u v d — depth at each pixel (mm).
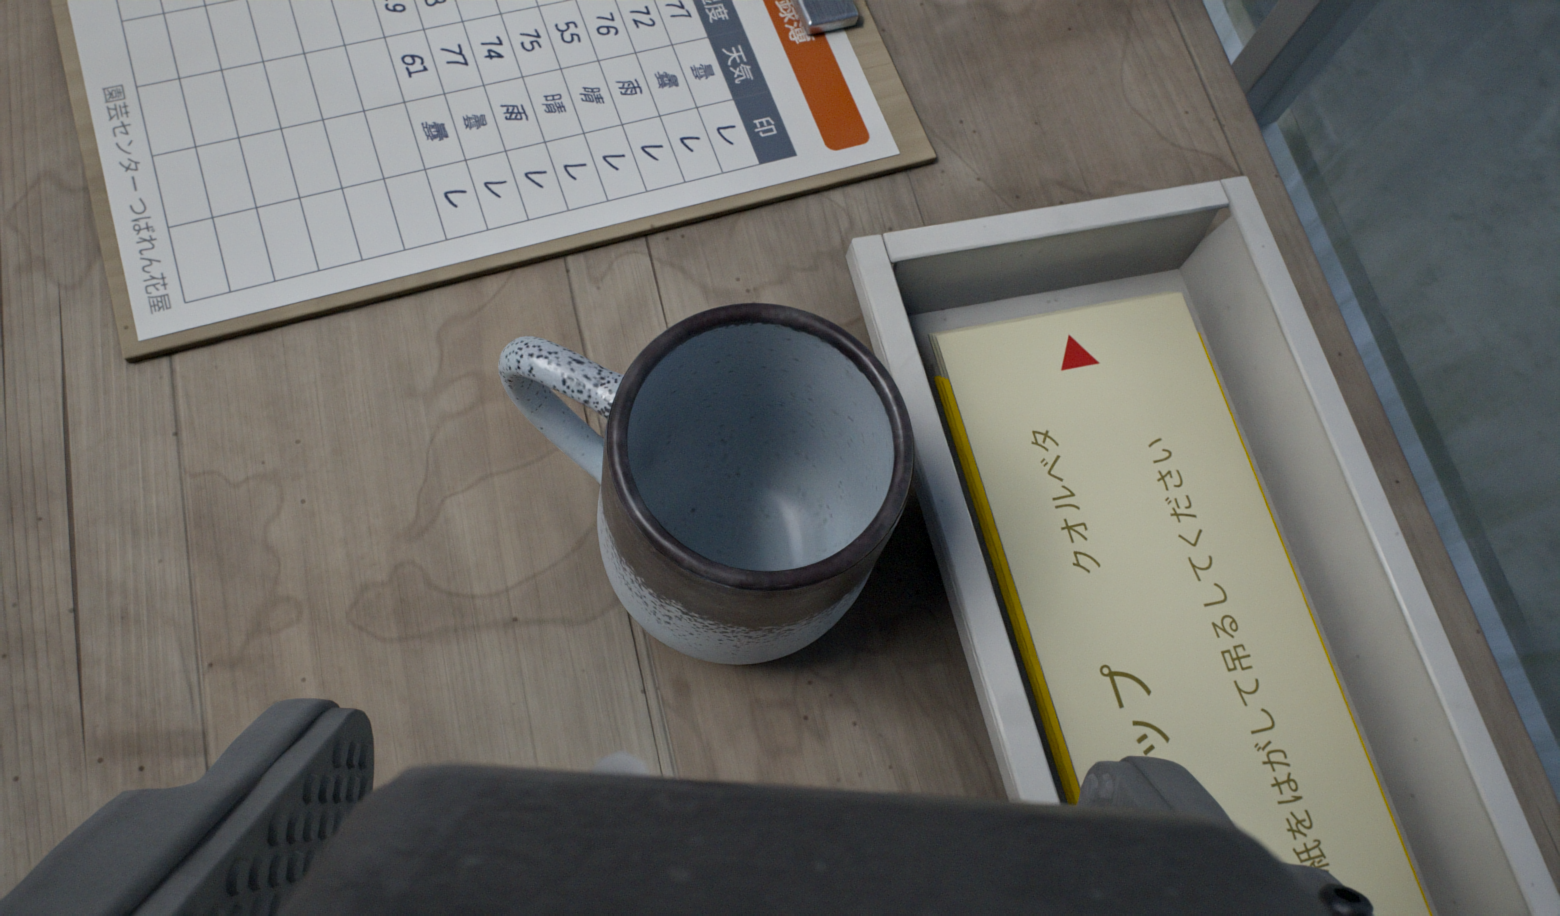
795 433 342
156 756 322
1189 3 459
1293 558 379
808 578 251
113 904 83
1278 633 358
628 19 421
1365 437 400
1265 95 860
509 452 364
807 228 404
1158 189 385
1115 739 341
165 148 382
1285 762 344
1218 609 358
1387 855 338
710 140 407
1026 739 315
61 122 386
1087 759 338
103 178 376
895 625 359
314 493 352
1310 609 374
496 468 361
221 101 390
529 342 284
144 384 358
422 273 377
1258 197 431
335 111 394
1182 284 411
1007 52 441
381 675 336
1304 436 369
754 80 418
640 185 397
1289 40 797
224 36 399
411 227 382
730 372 307
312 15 406
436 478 358
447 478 359
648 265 392
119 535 341
